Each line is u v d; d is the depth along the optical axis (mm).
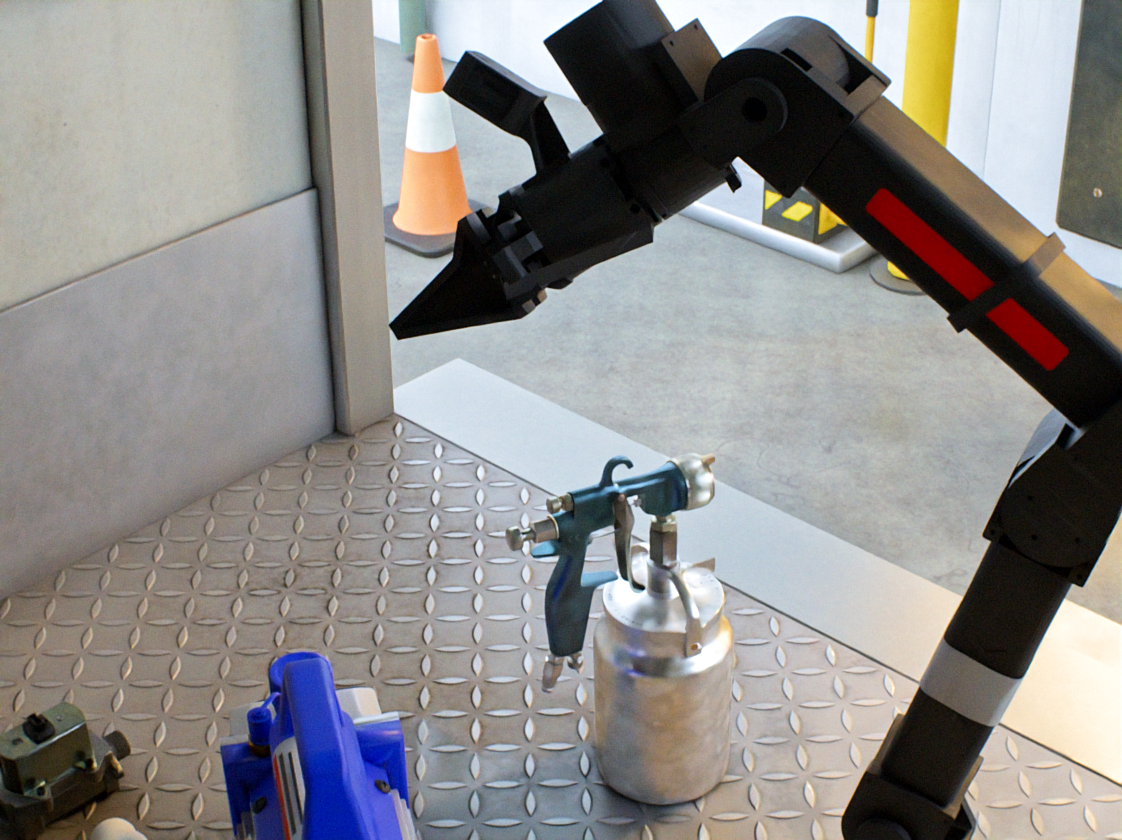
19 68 1282
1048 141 4182
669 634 1164
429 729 1309
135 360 1461
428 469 1618
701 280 4210
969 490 3427
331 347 1628
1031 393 3753
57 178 1345
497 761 1279
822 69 859
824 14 4499
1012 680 953
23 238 1341
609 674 1195
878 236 869
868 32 4031
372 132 1547
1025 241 860
